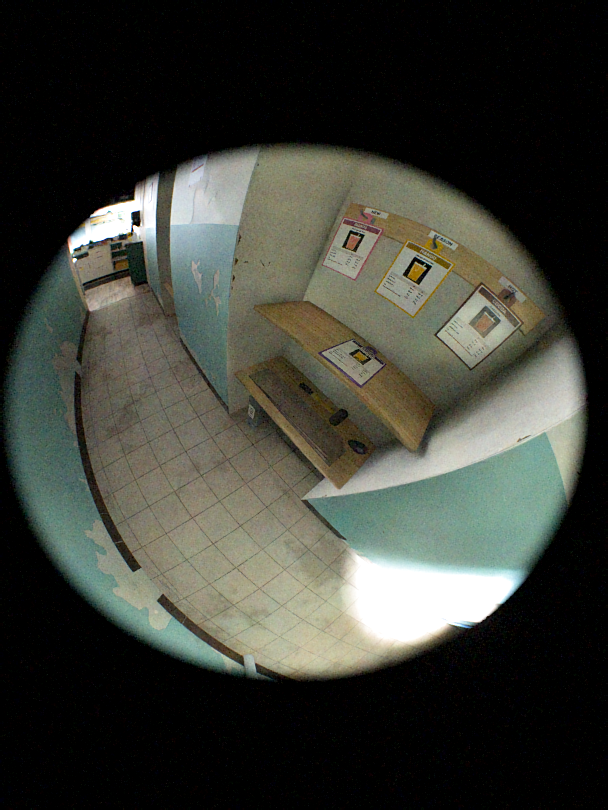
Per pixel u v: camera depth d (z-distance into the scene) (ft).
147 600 1.105
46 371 1.495
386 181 0.576
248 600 1.942
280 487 3.449
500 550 0.557
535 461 0.378
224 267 1.403
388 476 1.538
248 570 2.331
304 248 1.537
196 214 1.140
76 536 0.920
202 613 1.514
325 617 1.925
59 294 1.729
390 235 1.041
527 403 0.521
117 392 3.339
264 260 1.450
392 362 1.971
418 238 0.890
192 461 3.205
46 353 1.495
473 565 0.791
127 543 1.839
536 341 0.605
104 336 4.050
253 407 3.213
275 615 1.831
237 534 2.694
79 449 2.090
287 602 2.063
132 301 5.517
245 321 2.118
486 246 0.514
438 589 1.345
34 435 0.950
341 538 2.974
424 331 1.487
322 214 1.142
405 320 1.576
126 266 7.244
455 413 1.394
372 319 1.855
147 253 4.314
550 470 0.299
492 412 0.833
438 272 0.924
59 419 1.722
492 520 0.629
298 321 1.846
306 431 2.562
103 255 4.976
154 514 2.383
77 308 3.079
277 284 1.871
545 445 0.326
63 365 2.199
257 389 2.826
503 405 0.750
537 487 0.363
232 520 2.821
